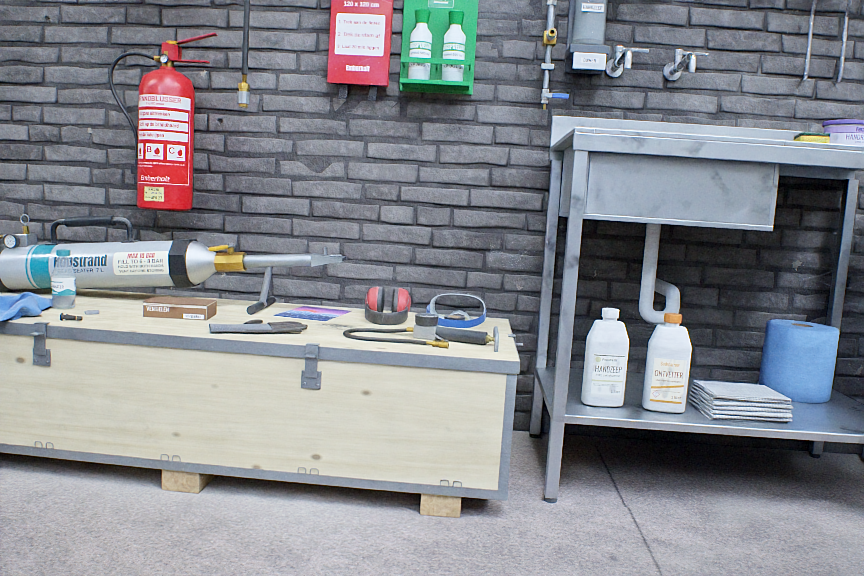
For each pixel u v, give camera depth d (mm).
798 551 1421
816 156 1468
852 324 2015
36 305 1597
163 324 1598
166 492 1533
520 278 2065
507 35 1985
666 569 1325
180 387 1504
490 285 2075
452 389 1462
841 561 1383
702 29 1945
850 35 1918
